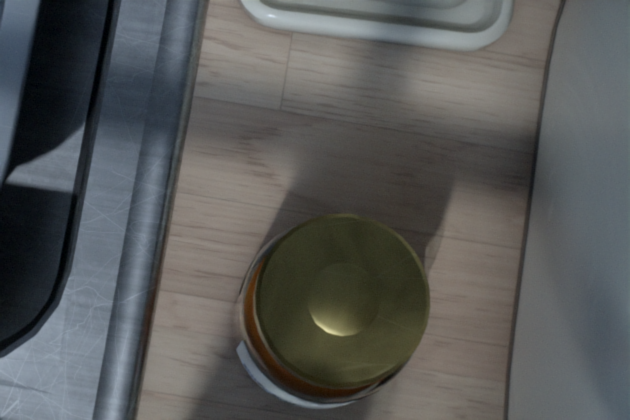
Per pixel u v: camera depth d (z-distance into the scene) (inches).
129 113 24.91
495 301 24.47
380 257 20.42
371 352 20.18
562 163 22.44
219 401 24.14
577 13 23.27
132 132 24.85
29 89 31.96
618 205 19.16
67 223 31.42
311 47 25.24
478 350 24.31
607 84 20.61
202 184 24.79
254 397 24.15
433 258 24.59
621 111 19.71
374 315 20.26
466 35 24.73
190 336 24.33
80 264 24.44
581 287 20.22
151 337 24.32
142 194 24.61
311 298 20.29
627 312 18.13
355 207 24.74
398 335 20.23
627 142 19.23
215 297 24.45
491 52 25.25
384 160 24.89
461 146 24.94
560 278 21.40
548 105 24.03
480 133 24.99
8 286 31.18
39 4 26.35
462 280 24.53
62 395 24.04
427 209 24.74
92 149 24.83
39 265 31.27
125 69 25.05
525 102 25.09
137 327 24.19
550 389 21.06
